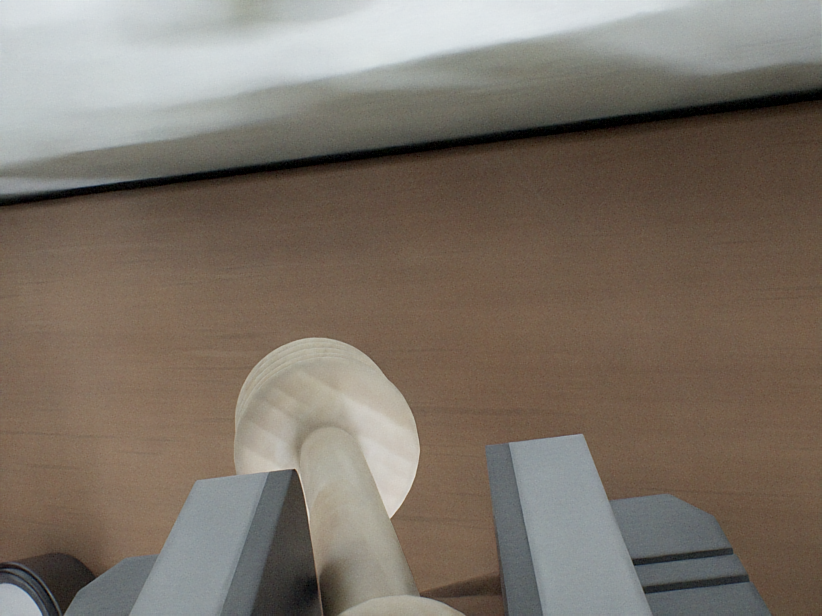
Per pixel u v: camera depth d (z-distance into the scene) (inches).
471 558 12.35
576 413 11.64
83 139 11.72
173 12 7.08
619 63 9.02
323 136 12.08
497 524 3.13
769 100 10.90
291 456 5.98
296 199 13.57
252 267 13.96
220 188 14.22
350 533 4.02
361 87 9.59
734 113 10.74
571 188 11.62
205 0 6.84
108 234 15.33
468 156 12.28
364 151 13.28
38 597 15.07
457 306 12.39
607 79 9.63
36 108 9.99
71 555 15.86
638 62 9.00
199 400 14.49
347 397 6.00
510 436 12.06
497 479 3.43
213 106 10.19
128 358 15.17
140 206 14.99
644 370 11.23
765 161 10.55
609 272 11.42
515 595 2.74
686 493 11.03
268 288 13.83
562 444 3.64
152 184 15.66
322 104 10.28
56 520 16.02
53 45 7.79
